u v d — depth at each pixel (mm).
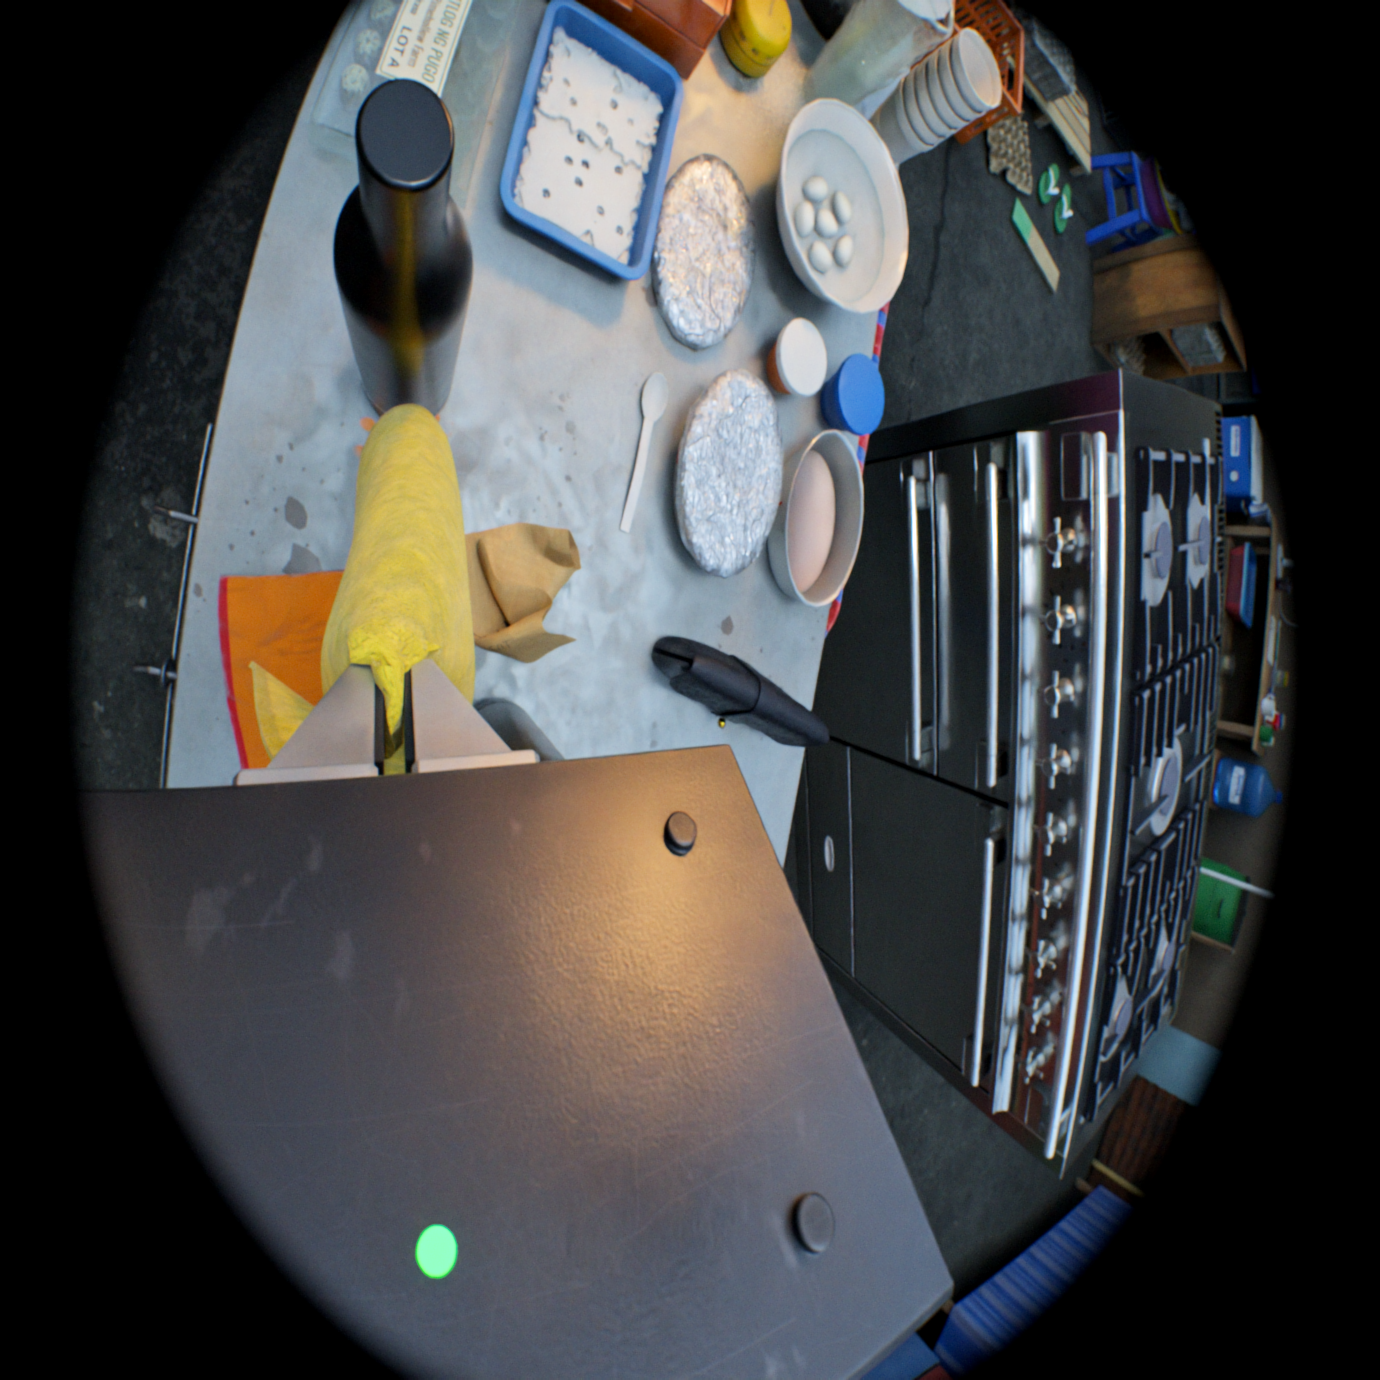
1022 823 972
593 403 482
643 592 521
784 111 540
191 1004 58
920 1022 1294
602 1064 73
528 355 452
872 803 1363
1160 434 841
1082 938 852
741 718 519
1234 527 2997
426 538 197
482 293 430
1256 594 3115
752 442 510
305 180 360
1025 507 888
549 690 489
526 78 398
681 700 551
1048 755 930
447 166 180
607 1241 60
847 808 1452
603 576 501
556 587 461
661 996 82
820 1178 73
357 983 68
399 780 88
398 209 184
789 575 547
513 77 419
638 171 468
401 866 79
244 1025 59
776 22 474
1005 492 927
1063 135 1961
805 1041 85
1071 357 2188
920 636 1162
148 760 927
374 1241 52
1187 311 1853
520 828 90
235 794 75
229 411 356
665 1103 73
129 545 879
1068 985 876
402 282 228
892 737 1274
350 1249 50
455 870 82
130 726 906
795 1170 72
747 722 525
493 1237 57
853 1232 69
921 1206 74
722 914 94
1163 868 1029
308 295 372
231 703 374
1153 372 2356
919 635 1116
